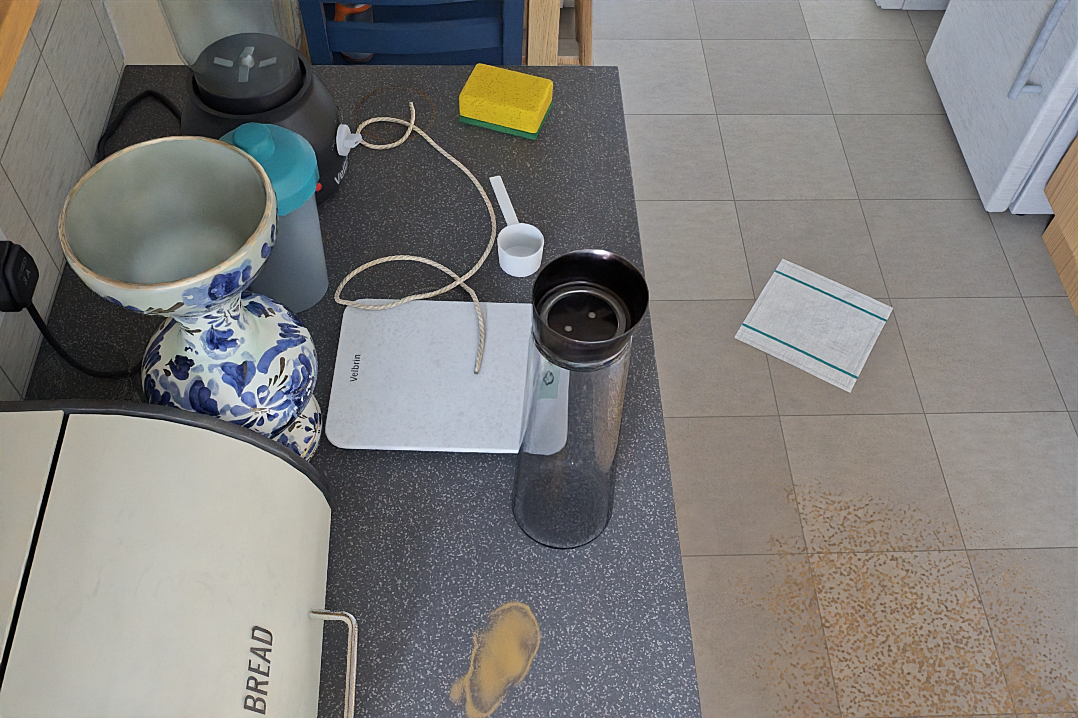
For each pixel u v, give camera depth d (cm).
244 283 68.8
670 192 239.9
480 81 116.6
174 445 74.1
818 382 209.5
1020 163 220.9
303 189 88.3
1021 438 203.2
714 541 187.9
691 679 81.3
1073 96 207.5
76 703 62.2
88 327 99.5
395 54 195.4
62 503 69.3
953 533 190.5
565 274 68.9
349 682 74.7
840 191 242.0
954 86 248.0
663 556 87.4
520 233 105.8
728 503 192.6
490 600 84.6
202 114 99.2
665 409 204.4
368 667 81.0
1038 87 208.9
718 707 170.3
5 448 71.2
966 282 226.7
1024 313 222.0
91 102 112.1
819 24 279.2
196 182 74.9
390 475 91.1
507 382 95.2
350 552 86.7
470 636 82.8
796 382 209.4
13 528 67.7
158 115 117.3
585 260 68.4
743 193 240.5
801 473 196.9
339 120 108.3
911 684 173.6
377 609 83.8
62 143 104.3
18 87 94.6
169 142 72.6
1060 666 176.3
